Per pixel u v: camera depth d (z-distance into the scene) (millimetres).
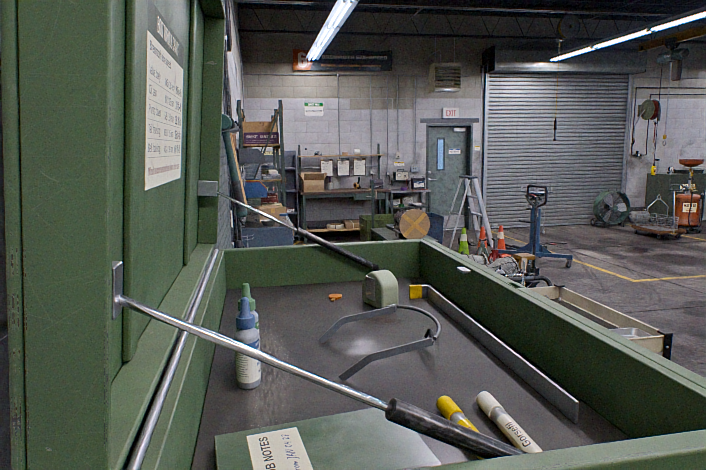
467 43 9707
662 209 10467
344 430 510
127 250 452
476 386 629
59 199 251
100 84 246
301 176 9255
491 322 814
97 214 256
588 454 347
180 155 774
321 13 9130
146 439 367
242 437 501
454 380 646
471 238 8795
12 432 266
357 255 1124
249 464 458
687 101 10778
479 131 10036
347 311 927
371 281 937
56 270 256
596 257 7584
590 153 10496
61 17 239
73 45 242
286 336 808
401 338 792
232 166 1780
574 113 10304
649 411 486
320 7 9104
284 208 5031
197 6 897
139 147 463
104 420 273
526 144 10205
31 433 267
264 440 495
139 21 440
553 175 10437
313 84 9305
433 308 936
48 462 271
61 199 251
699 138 10975
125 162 440
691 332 4528
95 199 254
